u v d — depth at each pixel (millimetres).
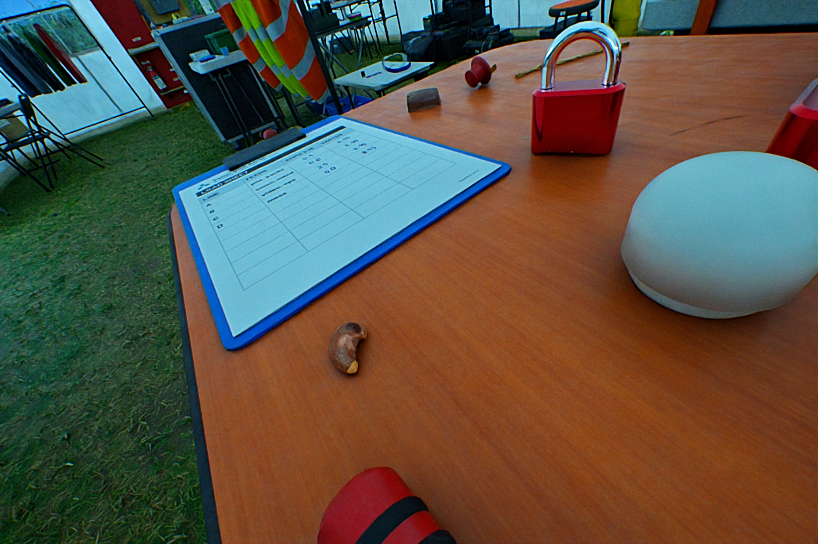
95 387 1203
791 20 445
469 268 178
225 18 1839
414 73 1849
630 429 107
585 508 95
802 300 126
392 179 266
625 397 114
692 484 94
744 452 97
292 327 175
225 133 2820
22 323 1637
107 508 869
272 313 181
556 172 229
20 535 867
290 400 143
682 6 523
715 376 113
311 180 301
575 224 185
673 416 107
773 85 251
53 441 1066
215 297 204
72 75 4486
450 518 100
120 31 4749
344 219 236
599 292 148
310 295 186
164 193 2590
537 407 118
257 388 151
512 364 132
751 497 89
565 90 214
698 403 108
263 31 1491
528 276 165
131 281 1705
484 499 102
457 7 3556
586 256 166
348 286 189
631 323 134
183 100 5517
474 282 170
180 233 289
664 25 553
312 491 114
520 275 166
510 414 119
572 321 141
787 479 90
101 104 5114
